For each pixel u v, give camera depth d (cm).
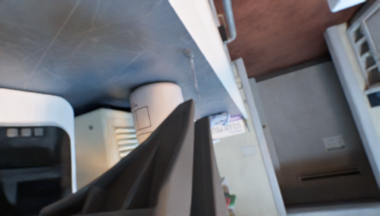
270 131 354.4
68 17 10.9
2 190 15.8
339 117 318.8
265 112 359.7
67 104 22.4
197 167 12.8
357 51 206.5
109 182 11.8
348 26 214.1
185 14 12.8
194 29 14.8
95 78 19.5
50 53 13.8
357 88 206.0
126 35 13.6
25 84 17.5
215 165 12.7
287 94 348.6
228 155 250.8
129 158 12.0
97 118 26.8
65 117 22.0
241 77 250.0
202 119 14.8
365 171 302.1
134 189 9.1
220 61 22.4
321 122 327.2
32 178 17.9
